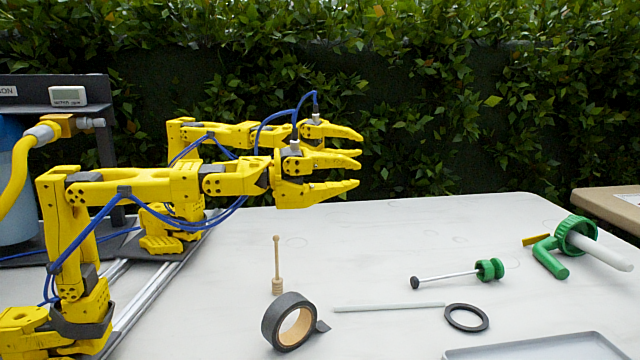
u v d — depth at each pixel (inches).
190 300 26.15
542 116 51.01
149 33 41.98
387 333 23.52
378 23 39.04
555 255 32.47
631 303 26.63
